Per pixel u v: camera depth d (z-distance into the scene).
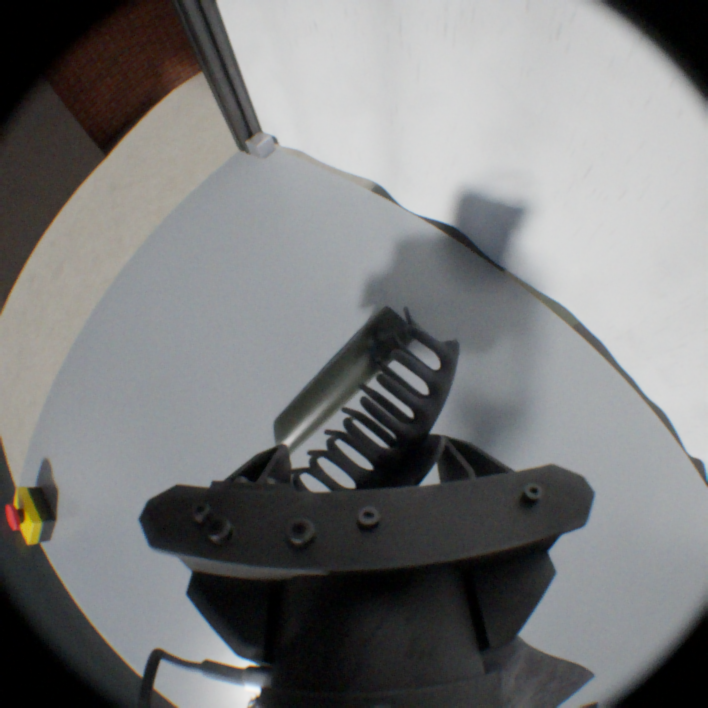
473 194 0.248
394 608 0.052
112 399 0.286
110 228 1.417
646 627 0.157
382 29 0.132
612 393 0.253
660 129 0.073
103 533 0.245
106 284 1.298
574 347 0.269
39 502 0.236
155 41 1.258
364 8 0.119
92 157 1.576
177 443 0.270
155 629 0.211
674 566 0.180
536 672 0.171
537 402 0.259
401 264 0.300
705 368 0.150
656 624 0.152
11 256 1.315
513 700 0.149
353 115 0.246
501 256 0.281
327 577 0.061
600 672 0.148
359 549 0.053
